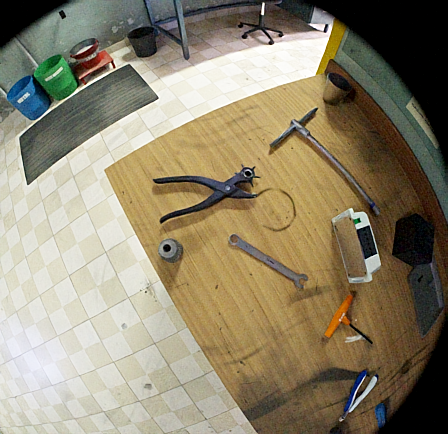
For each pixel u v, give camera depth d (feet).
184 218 1.624
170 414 4.091
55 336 4.585
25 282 4.858
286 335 1.436
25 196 5.221
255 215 1.578
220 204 1.613
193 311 1.526
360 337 1.354
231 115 1.715
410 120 1.099
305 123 1.647
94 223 4.863
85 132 5.268
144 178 1.699
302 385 1.357
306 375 1.367
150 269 4.596
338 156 1.578
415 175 1.351
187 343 4.313
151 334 4.405
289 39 5.296
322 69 1.768
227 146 1.674
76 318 4.598
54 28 3.722
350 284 1.431
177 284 1.563
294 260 1.506
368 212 1.487
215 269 1.553
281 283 1.494
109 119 5.246
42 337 4.612
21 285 4.861
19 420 4.297
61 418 4.245
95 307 4.593
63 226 4.942
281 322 1.454
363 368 1.303
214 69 5.235
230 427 3.911
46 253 4.896
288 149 1.626
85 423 4.186
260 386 1.395
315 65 5.025
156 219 1.643
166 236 1.618
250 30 5.121
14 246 5.042
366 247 1.196
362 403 1.237
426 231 1.120
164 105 5.160
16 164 5.462
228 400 4.036
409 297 1.330
